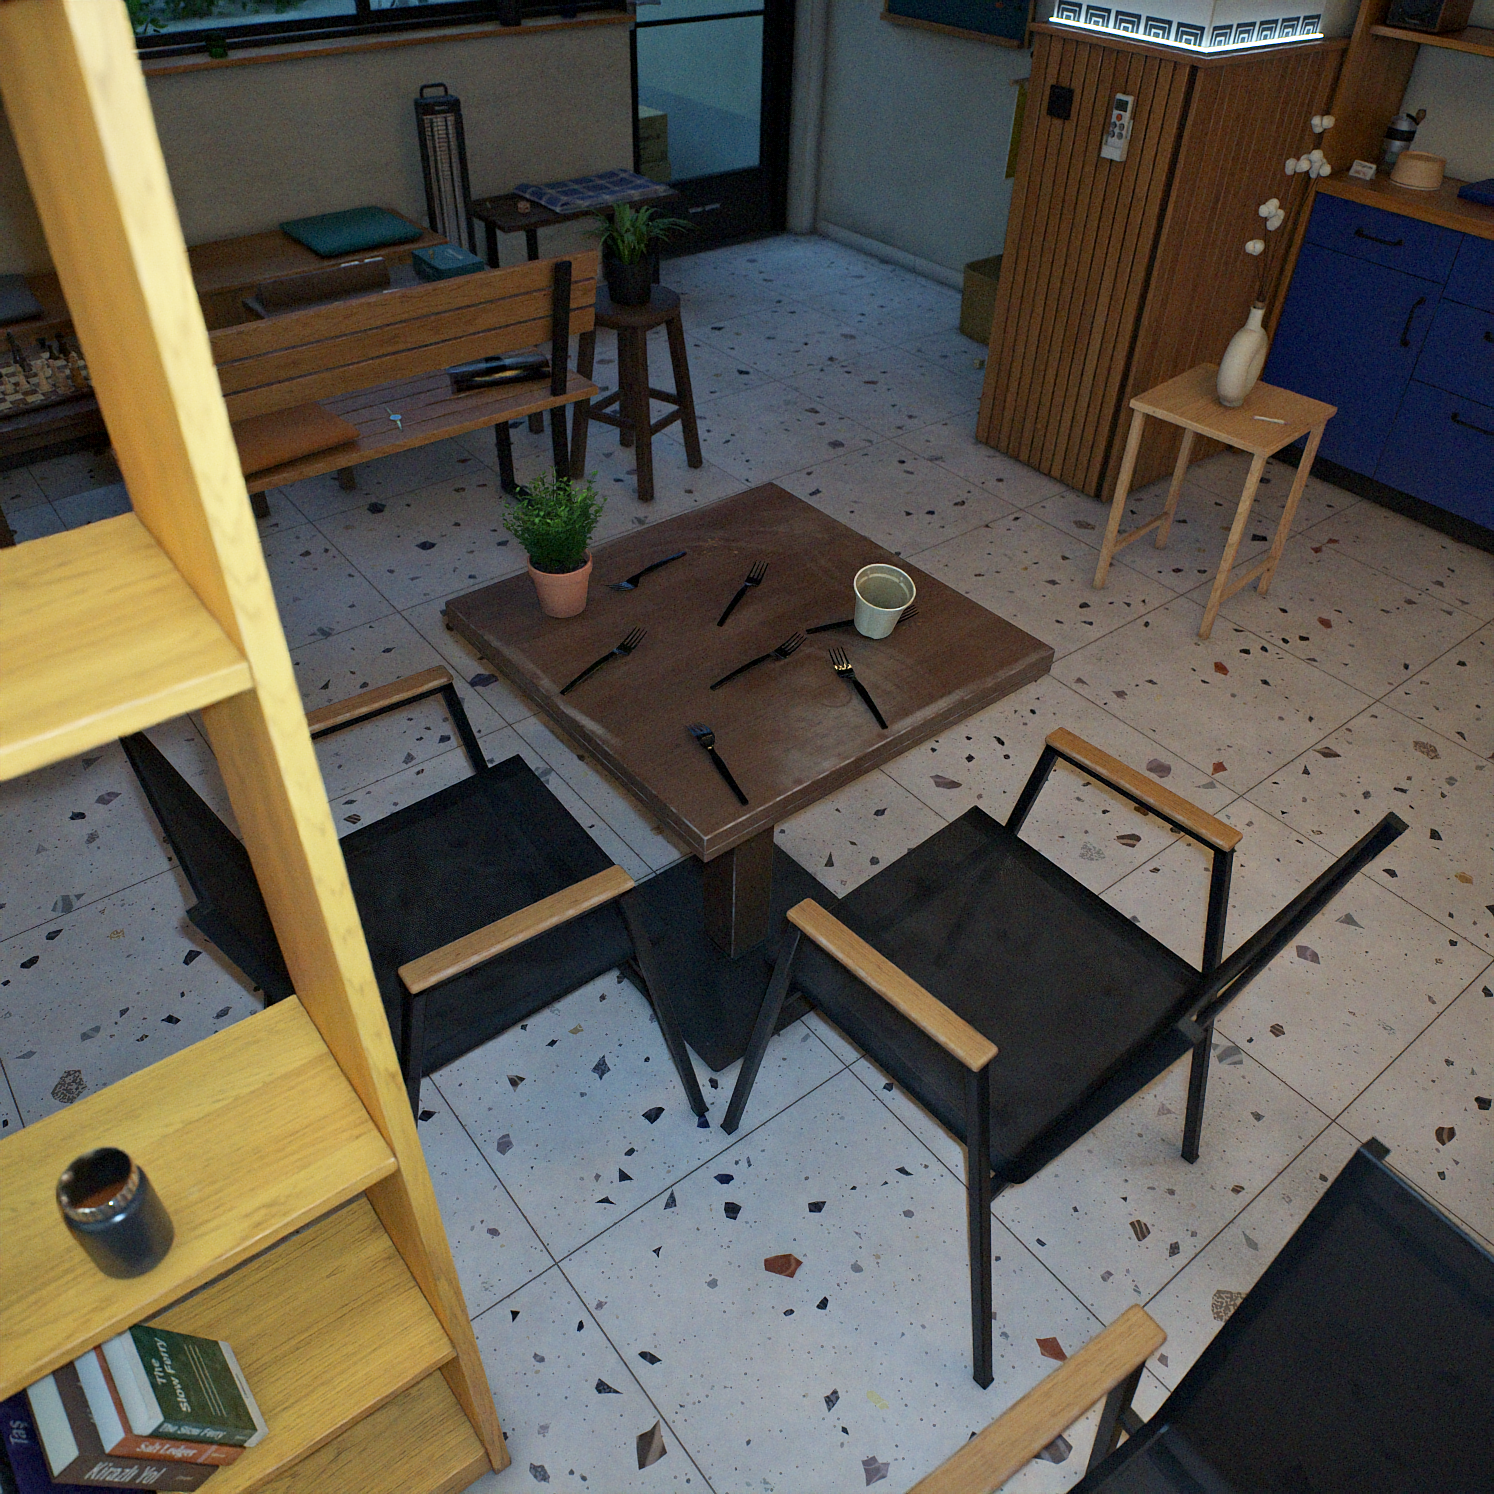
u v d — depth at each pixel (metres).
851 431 4.113
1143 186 3.223
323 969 0.997
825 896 2.415
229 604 0.716
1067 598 3.327
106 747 2.750
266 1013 1.212
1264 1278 1.157
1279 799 2.699
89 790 2.636
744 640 1.835
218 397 0.638
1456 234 3.258
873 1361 1.732
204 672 0.725
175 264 0.590
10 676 0.718
